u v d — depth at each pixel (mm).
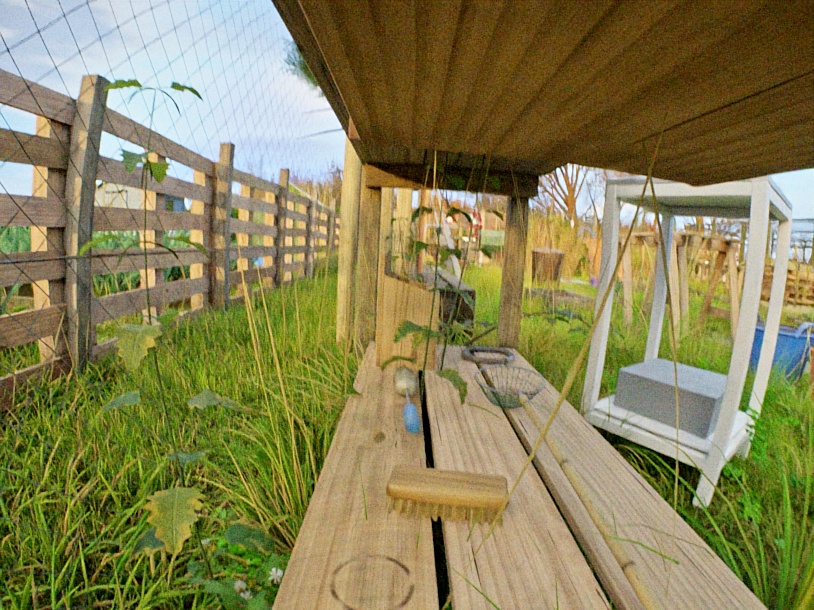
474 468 576
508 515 461
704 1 126
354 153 1505
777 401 1155
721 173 396
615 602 322
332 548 390
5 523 486
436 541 580
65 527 494
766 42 139
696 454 715
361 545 399
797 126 219
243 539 355
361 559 377
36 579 409
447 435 685
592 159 442
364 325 1336
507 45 202
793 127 223
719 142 297
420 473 482
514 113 320
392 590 337
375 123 379
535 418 644
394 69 248
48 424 795
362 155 1110
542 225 7919
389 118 361
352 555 382
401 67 245
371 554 386
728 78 185
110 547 513
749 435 809
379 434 676
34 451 718
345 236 1558
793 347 1344
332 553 382
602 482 530
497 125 359
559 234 8351
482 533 427
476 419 757
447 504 444
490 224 12960
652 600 280
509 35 191
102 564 441
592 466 577
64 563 450
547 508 474
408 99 307
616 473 553
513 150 448
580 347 2047
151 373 1240
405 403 824
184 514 283
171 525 274
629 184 837
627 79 220
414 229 10460
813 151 255
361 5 170
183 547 573
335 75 260
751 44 145
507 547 402
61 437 736
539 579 351
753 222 606
